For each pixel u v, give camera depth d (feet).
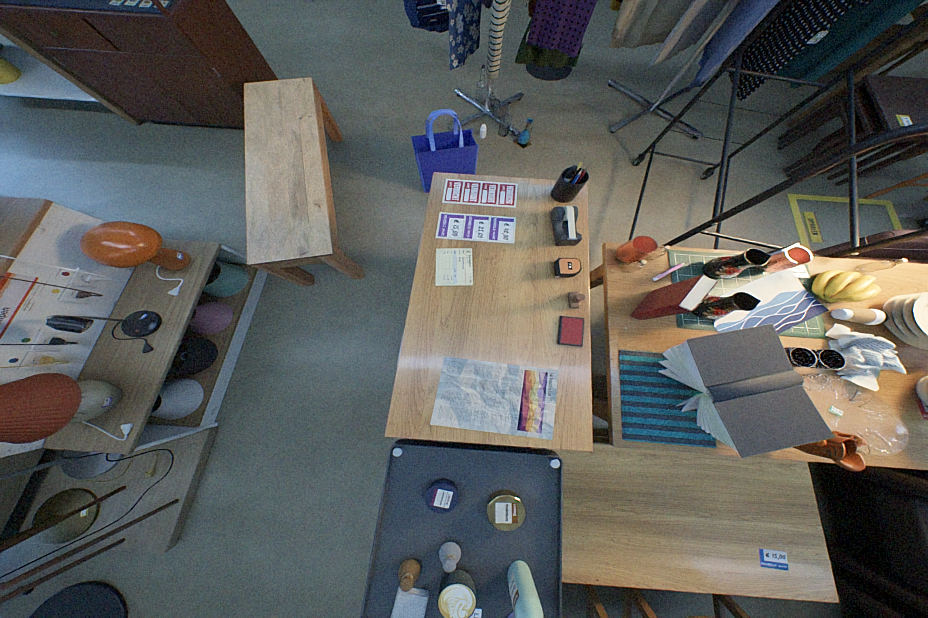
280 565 4.276
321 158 4.856
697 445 2.645
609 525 3.477
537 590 2.204
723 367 2.337
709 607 4.209
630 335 2.968
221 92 5.654
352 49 7.776
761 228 6.240
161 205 6.161
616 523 3.484
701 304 2.755
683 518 3.512
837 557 4.042
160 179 6.367
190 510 4.469
